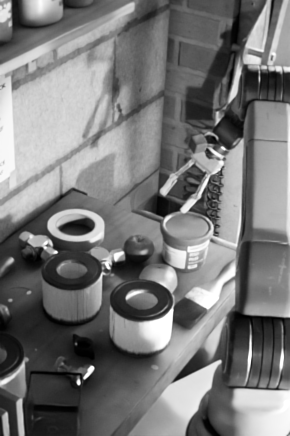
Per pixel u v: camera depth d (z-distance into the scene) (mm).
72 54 1525
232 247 1692
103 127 1728
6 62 1097
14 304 1355
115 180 1862
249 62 1735
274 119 1031
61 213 1558
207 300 1367
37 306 1354
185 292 1408
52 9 1217
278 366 916
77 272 1353
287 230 974
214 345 1704
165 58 1883
